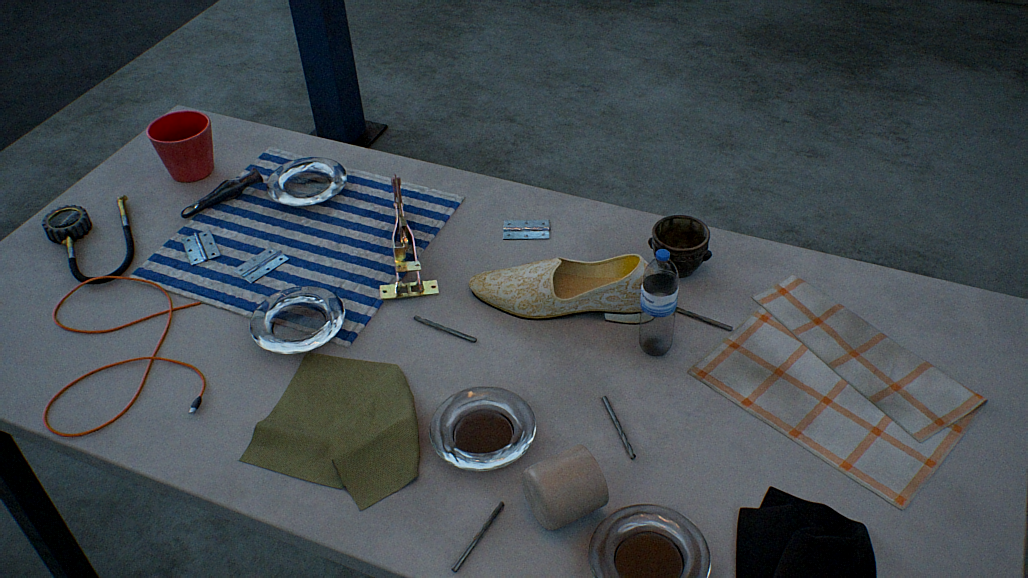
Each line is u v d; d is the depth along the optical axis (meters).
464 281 1.490
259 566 1.989
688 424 1.262
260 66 3.578
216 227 1.608
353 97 3.078
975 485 1.175
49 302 1.487
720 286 1.461
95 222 1.636
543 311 1.407
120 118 3.335
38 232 1.621
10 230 2.877
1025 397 1.277
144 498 2.128
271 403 1.315
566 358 1.360
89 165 3.123
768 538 1.114
